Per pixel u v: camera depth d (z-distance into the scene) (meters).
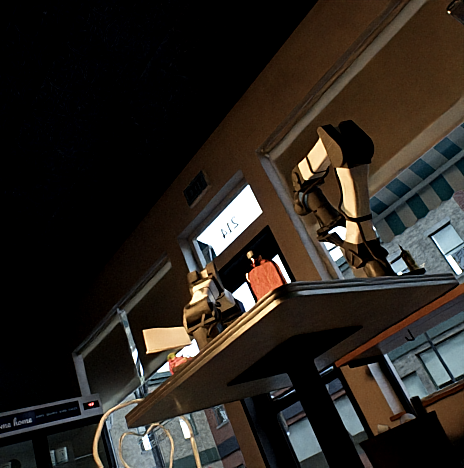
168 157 4.538
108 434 5.292
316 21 3.698
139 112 3.949
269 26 3.729
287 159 3.952
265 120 4.017
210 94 4.076
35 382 5.997
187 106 4.096
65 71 3.396
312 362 1.355
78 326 6.090
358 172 1.269
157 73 3.697
